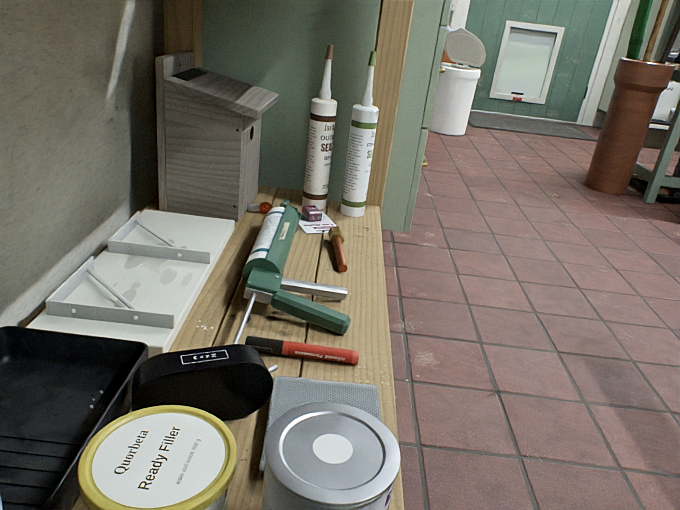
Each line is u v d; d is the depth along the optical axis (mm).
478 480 829
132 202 1101
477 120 3422
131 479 398
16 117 686
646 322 1338
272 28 1206
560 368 1118
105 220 985
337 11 1188
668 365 1180
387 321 794
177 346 684
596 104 3672
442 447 883
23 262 739
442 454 868
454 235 1694
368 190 1211
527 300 1370
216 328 729
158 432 441
